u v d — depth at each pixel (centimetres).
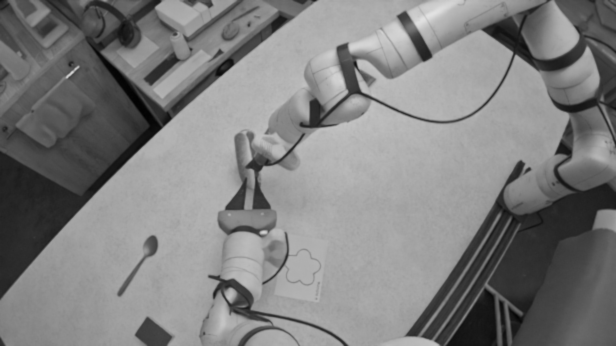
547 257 158.1
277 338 31.3
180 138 88.9
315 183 83.7
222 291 44.2
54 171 139.8
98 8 120.8
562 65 39.4
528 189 68.3
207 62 114.8
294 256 77.4
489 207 80.5
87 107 129.0
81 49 113.9
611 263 70.8
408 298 73.3
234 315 44.5
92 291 74.5
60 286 74.8
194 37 119.5
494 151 86.1
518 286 153.6
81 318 72.1
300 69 96.2
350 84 41.6
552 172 59.0
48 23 107.6
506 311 140.4
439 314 70.4
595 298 67.2
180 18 111.4
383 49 39.6
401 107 91.2
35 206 173.9
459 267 73.4
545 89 94.0
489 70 96.3
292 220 80.5
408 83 94.2
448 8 35.6
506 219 77.1
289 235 79.1
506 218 77.3
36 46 107.3
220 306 44.5
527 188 68.6
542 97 92.8
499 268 157.5
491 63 97.4
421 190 82.6
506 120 89.7
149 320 70.2
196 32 117.3
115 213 81.7
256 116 90.8
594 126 49.3
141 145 186.3
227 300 44.4
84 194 176.2
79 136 141.1
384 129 88.8
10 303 72.7
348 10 105.1
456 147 86.7
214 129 89.6
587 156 49.2
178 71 113.7
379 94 92.8
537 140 87.3
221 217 62.1
